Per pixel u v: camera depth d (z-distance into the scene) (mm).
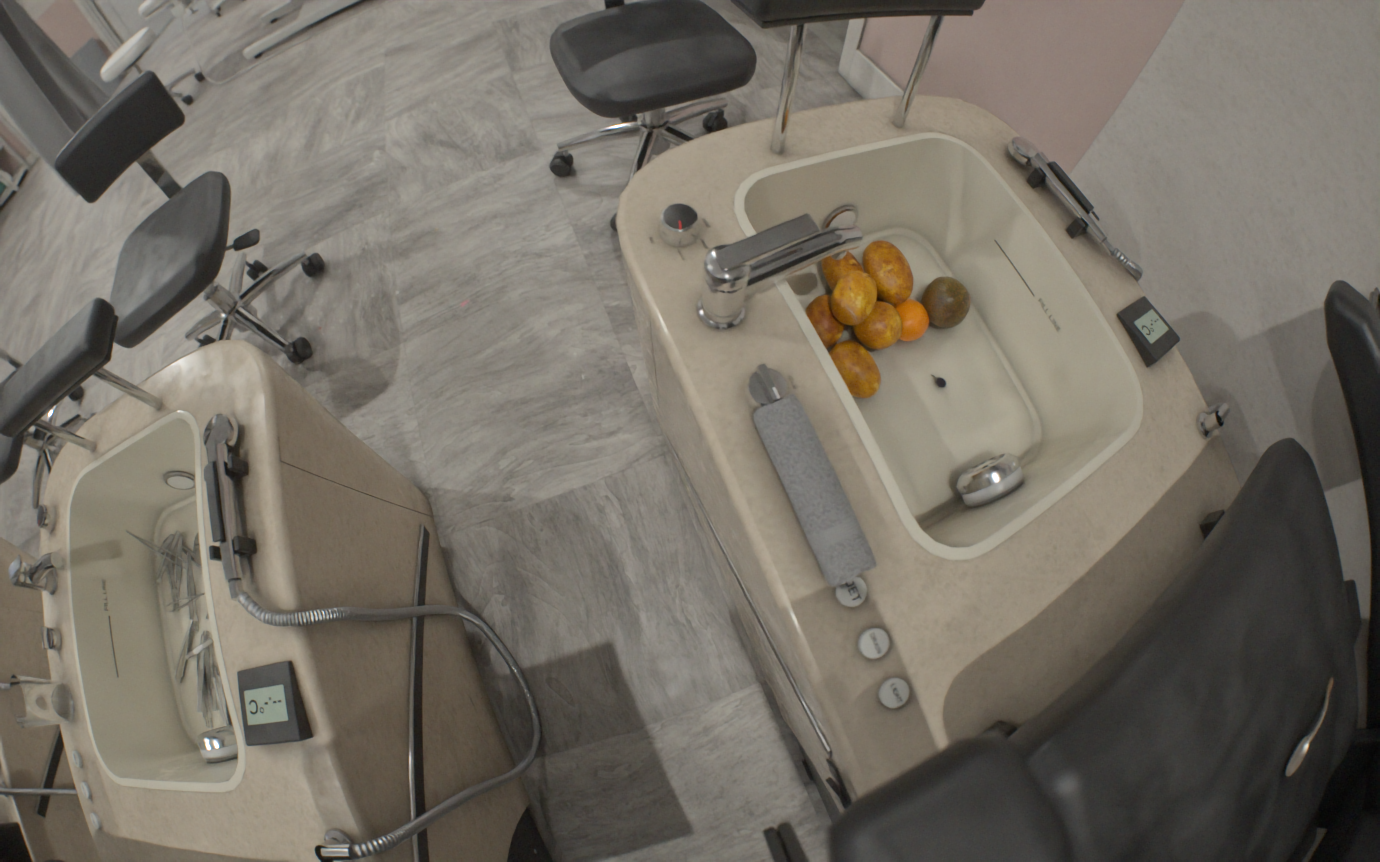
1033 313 572
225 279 1099
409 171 1182
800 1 367
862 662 357
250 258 1119
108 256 1240
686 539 807
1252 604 182
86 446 445
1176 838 127
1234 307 458
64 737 279
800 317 482
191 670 504
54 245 1382
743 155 571
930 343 664
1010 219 559
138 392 441
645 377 922
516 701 710
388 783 375
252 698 337
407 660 544
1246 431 471
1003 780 113
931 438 611
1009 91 769
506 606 774
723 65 759
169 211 689
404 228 1101
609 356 941
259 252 1123
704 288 442
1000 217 574
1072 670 327
